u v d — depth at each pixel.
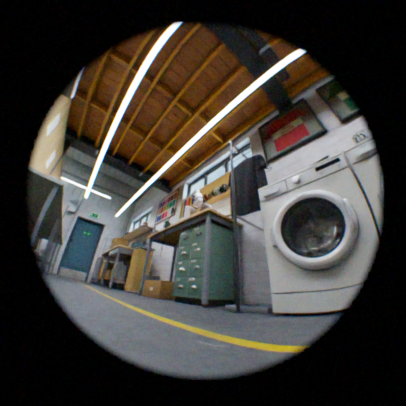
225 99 2.331
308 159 1.615
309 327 0.422
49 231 2.520
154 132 2.913
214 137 2.952
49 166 2.198
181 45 1.592
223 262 1.616
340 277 0.631
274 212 1.042
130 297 1.491
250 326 0.515
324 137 1.551
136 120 2.698
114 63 1.871
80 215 5.206
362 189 0.730
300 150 1.731
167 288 1.922
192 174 3.604
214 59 1.863
